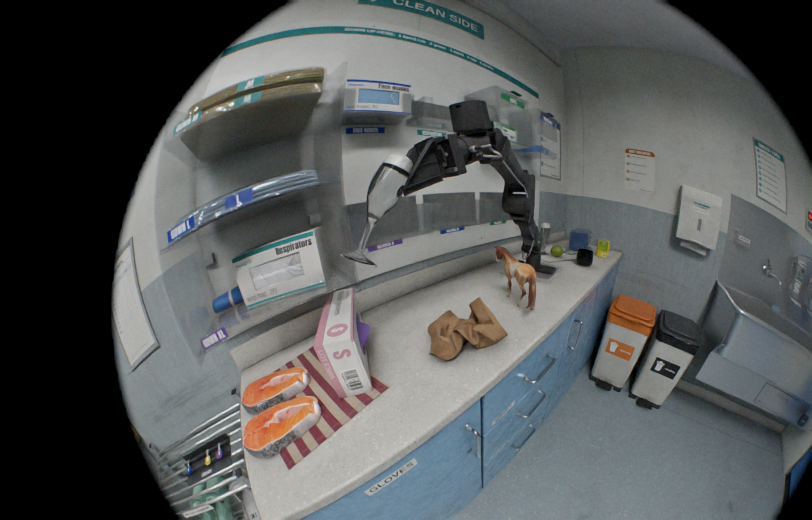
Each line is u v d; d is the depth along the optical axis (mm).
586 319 991
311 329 531
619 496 735
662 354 1061
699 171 720
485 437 552
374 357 470
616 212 1264
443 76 490
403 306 681
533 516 740
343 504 237
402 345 510
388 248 649
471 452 500
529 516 742
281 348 468
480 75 576
